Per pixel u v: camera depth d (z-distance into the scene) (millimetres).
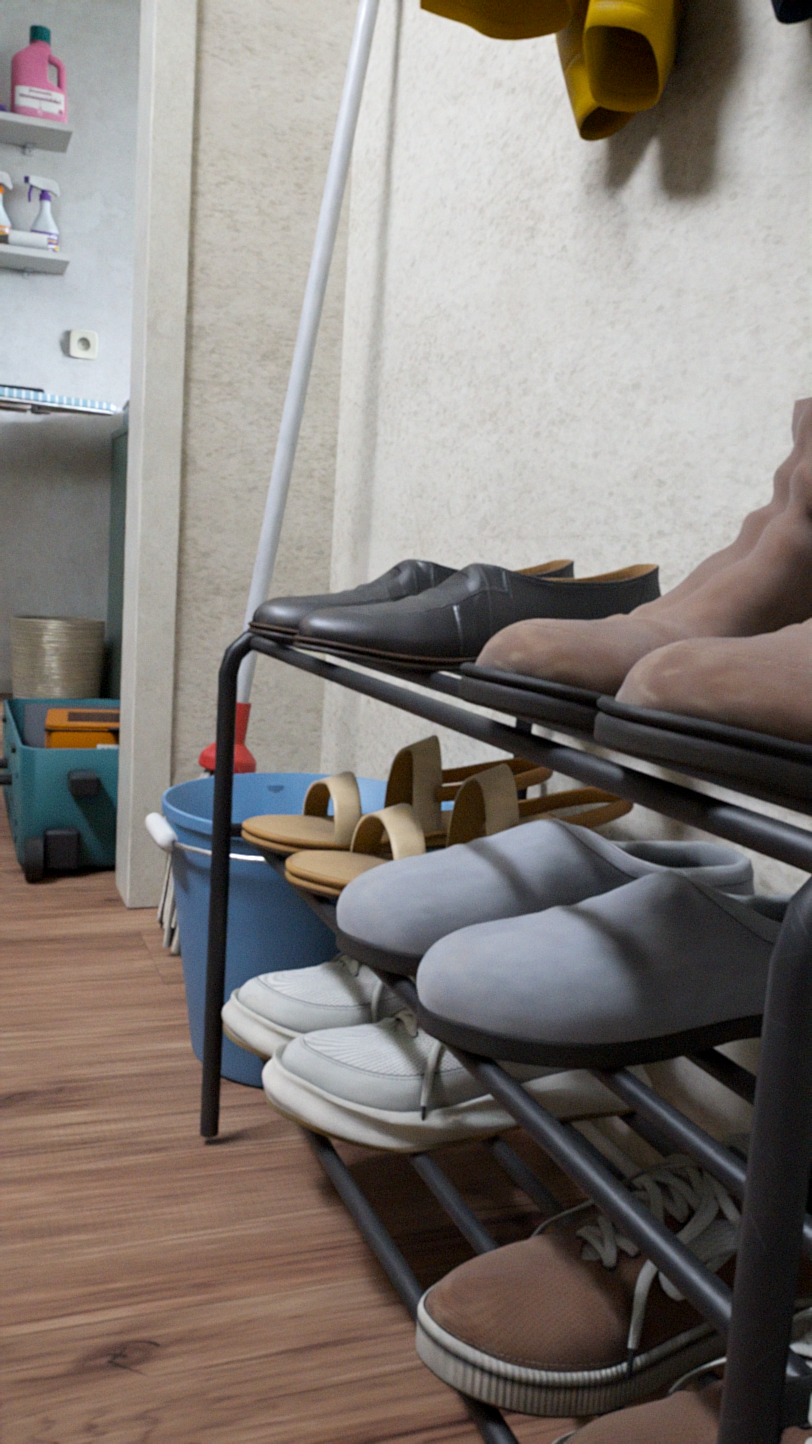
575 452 1005
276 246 1546
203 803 1232
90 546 3690
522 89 1103
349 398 1568
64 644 3391
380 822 823
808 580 518
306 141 1539
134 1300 782
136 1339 744
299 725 1657
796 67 747
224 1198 911
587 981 531
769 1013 312
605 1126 952
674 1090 863
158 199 1479
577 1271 557
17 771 1764
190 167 1487
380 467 1455
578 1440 460
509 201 1126
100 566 3709
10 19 3391
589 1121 975
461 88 1234
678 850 755
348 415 1571
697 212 844
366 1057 770
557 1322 532
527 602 769
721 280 818
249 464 1577
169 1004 1285
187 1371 718
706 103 835
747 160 792
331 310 1584
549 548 1047
